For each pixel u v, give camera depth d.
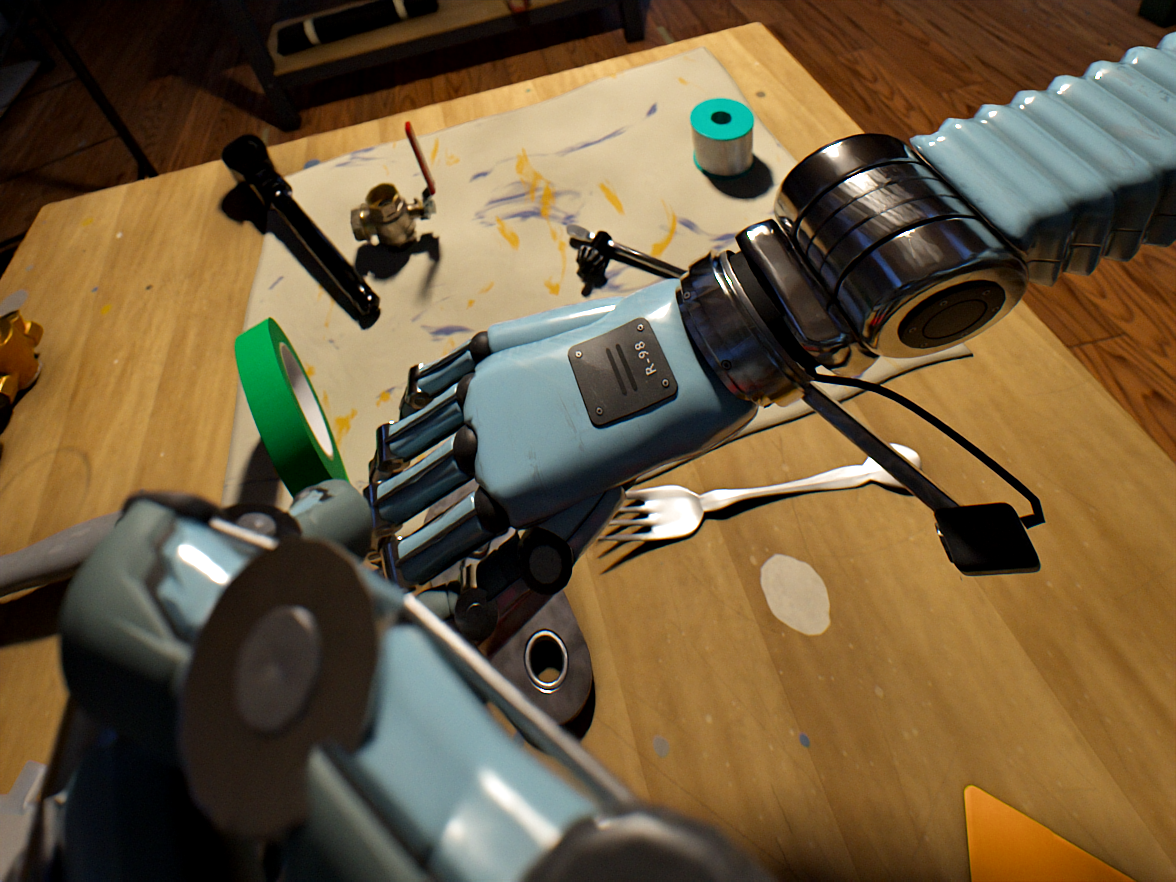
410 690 0.056
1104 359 1.146
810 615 0.357
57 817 0.067
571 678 0.350
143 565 0.067
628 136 0.680
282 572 0.062
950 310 0.246
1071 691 0.315
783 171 0.598
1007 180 0.256
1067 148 0.258
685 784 0.319
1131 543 0.351
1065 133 0.262
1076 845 0.280
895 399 0.261
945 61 1.802
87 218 0.775
